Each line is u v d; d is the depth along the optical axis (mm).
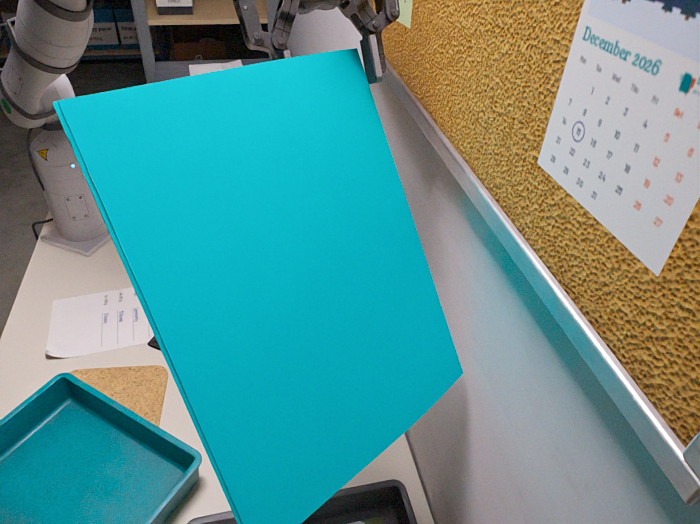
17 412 713
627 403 279
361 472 722
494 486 497
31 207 2440
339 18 942
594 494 346
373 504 674
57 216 1033
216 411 348
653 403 269
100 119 316
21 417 721
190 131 351
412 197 647
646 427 267
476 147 435
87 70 3750
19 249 2206
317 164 414
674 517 280
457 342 551
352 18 452
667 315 254
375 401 434
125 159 323
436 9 487
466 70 439
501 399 465
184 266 342
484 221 463
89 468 703
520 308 416
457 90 460
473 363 516
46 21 686
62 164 957
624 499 318
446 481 627
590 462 347
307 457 390
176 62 1609
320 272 408
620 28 264
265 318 376
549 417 391
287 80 402
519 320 420
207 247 353
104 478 693
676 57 233
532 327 402
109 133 318
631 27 257
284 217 391
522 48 354
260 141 383
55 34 705
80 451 721
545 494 407
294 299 392
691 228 236
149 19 1666
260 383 370
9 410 774
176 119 345
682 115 233
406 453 747
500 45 382
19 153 2815
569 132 312
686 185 234
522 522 449
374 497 664
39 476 692
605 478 333
